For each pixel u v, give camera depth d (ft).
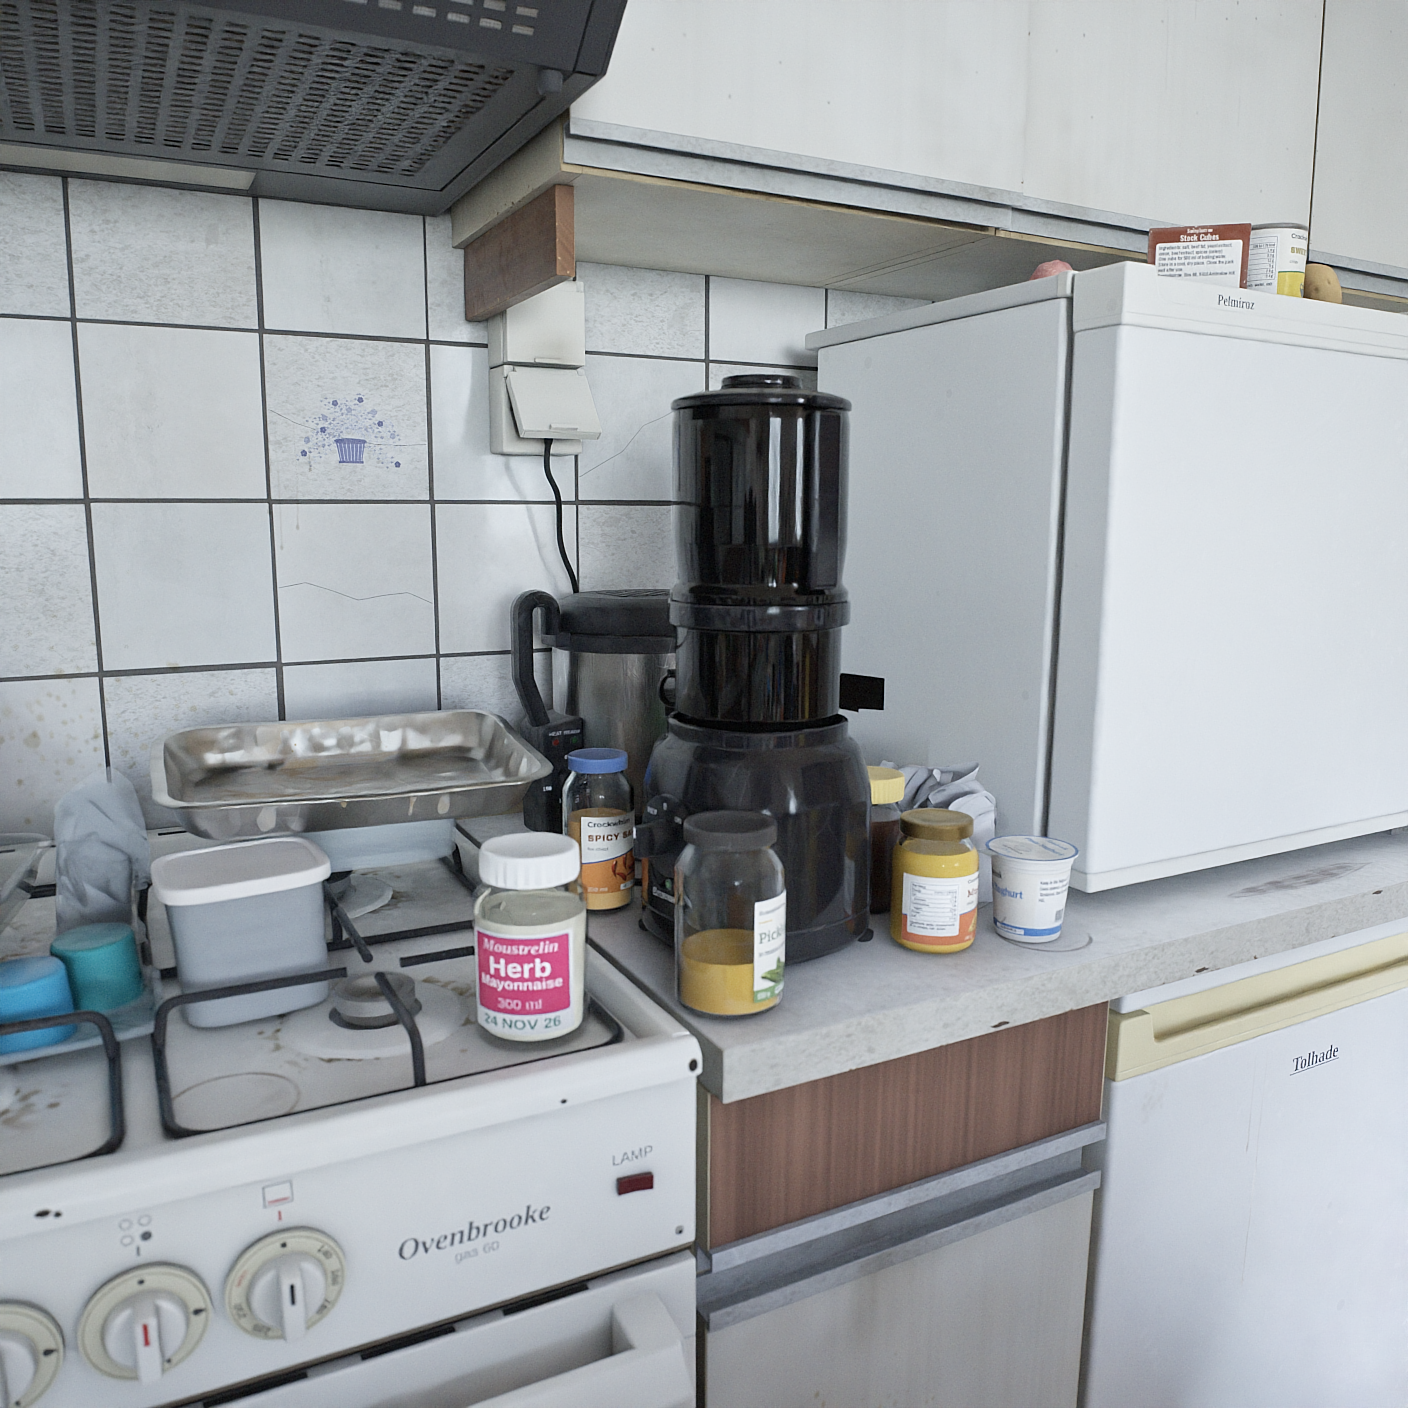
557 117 2.840
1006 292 3.160
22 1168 1.839
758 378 2.603
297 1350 1.953
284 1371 1.945
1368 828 3.630
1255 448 3.115
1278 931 3.078
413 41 2.263
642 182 2.957
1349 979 3.518
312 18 2.165
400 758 3.208
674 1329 2.172
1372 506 3.396
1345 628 3.422
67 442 3.287
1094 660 2.988
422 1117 1.973
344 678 3.760
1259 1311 3.431
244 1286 1.865
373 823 2.703
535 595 3.516
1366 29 4.052
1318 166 4.036
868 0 3.059
